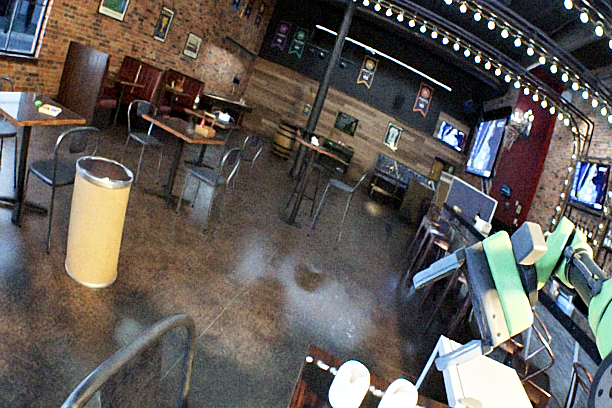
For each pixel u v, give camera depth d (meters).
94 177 1.848
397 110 13.056
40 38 4.195
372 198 11.381
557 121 8.003
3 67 3.573
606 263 4.398
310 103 13.655
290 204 6.232
